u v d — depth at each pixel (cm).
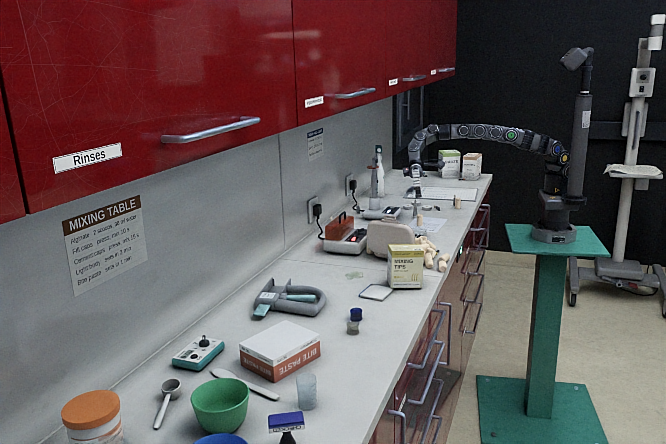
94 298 109.0
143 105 69.2
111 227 111.7
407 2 185.1
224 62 85.5
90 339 108.8
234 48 87.8
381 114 283.8
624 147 358.5
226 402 104.9
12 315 92.1
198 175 138.4
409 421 142.3
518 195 391.5
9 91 52.0
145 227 121.4
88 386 109.3
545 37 357.0
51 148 56.9
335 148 226.2
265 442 97.6
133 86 67.3
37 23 54.2
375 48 156.3
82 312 106.4
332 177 225.6
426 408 164.3
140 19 67.5
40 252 96.3
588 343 299.0
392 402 121.9
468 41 374.5
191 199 136.4
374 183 220.4
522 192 389.9
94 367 110.4
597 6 341.7
